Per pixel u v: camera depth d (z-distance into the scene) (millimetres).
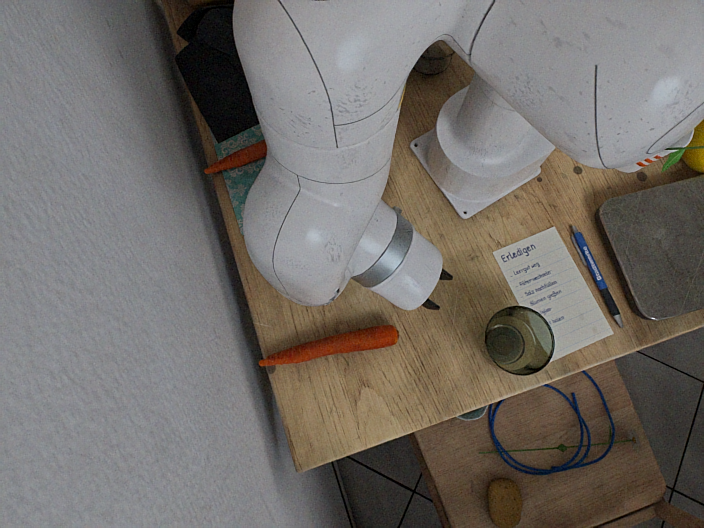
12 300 174
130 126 396
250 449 440
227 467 356
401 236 410
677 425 1247
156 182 419
